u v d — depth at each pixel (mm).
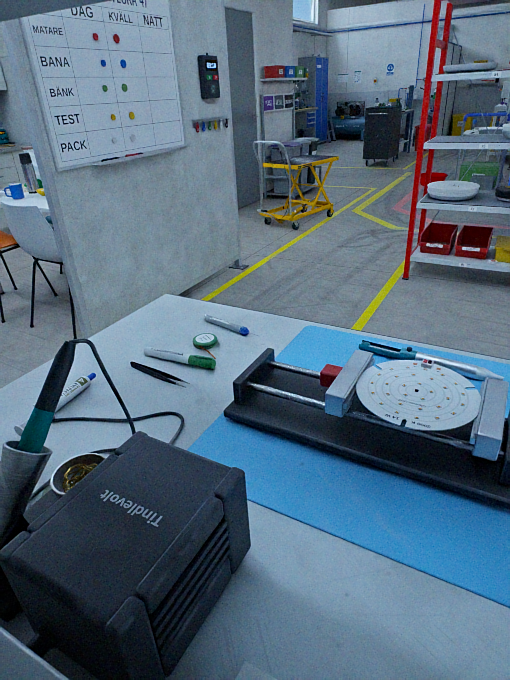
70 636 313
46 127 2021
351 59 11815
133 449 405
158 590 293
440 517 448
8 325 2998
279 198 6118
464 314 2816
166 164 2759
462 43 10553
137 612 278
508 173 6910
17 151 4707
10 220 2601
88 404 647
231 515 369
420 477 481
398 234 4384
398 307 2951
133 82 2400
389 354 706
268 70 5450
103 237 2442
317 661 342
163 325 859
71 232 2258
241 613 377
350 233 4494
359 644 351
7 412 639
